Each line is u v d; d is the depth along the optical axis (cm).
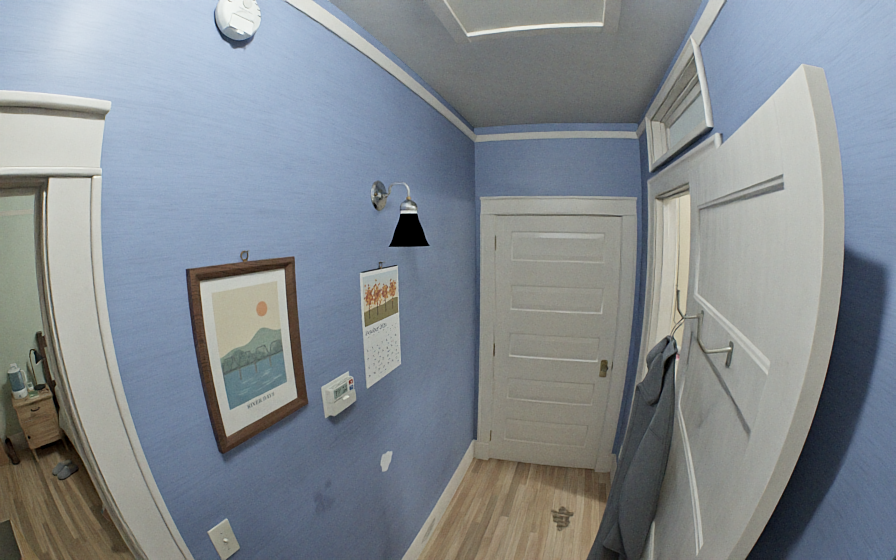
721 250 67.1
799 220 28.3
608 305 236.4
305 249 95.9
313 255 99.3
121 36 36.9
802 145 25.2
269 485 78.8
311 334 99.1
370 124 123.5
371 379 130.1
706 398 67.2
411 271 162.4
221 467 65.1
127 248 47.5
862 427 22.4
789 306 30.9
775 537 34.5
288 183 87.7
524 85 169.9
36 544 71.5
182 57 51.5
